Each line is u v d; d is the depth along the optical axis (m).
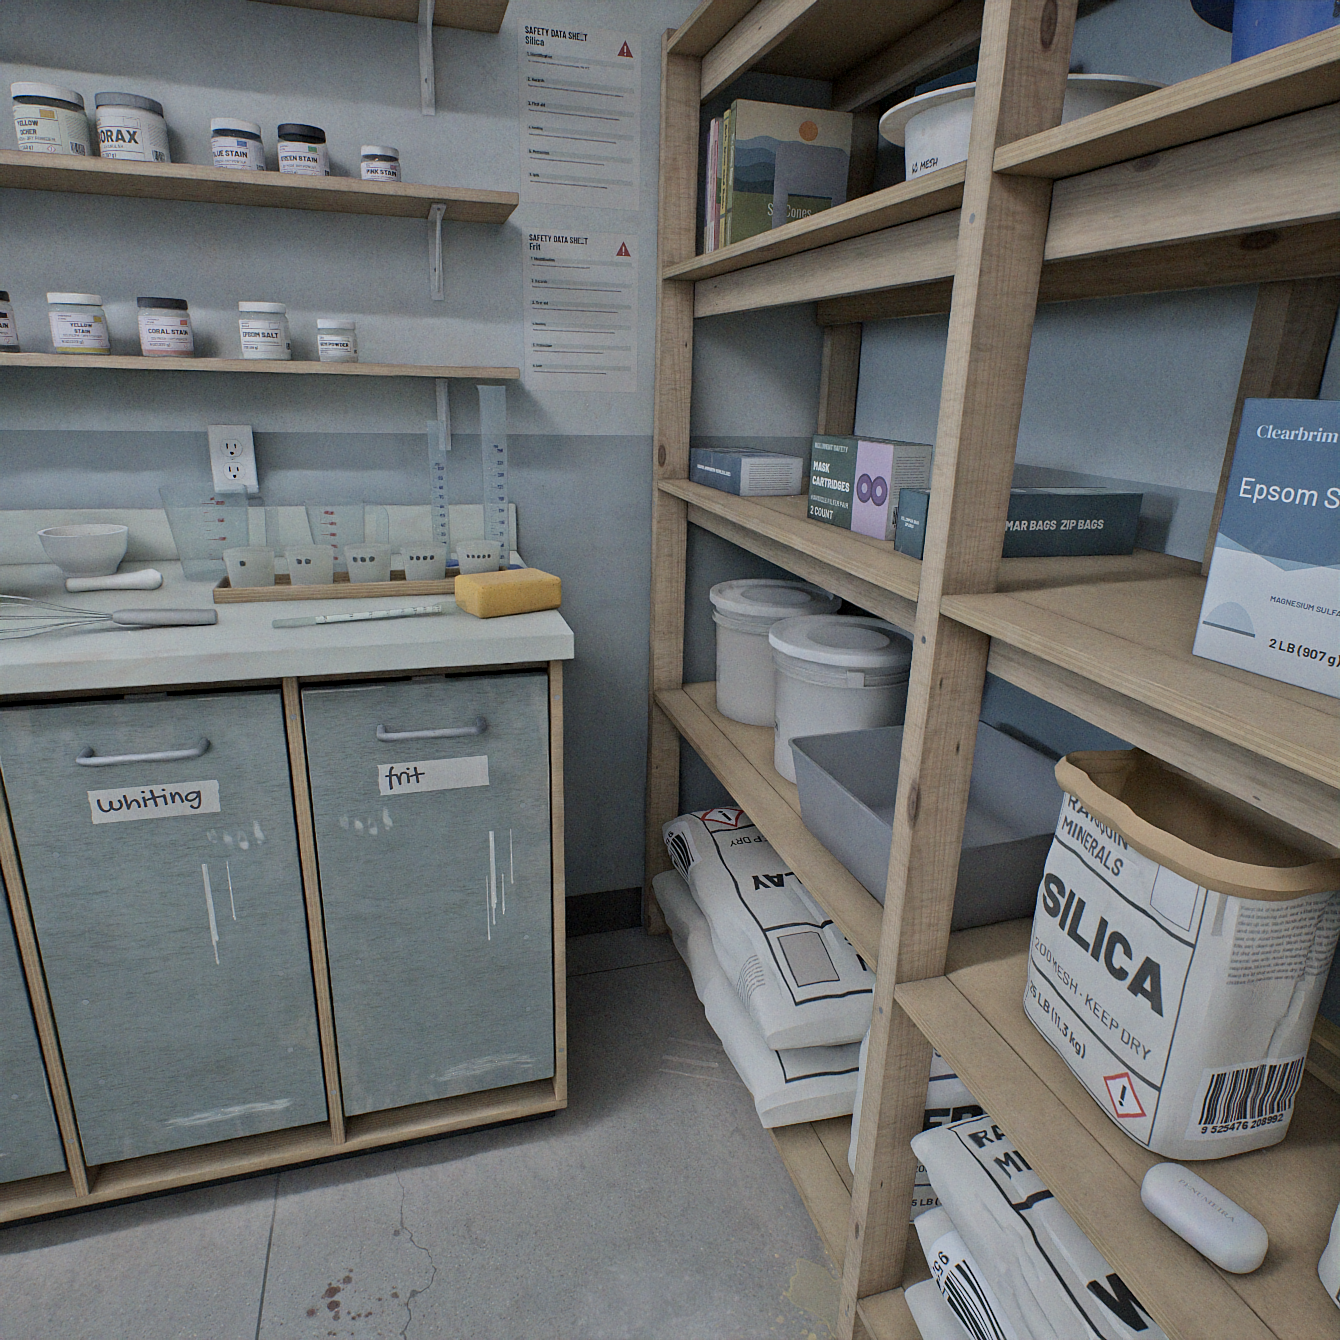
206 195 1.403
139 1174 1.321
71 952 1.175
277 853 1.215
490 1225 1.368
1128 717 0.733
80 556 1.422
